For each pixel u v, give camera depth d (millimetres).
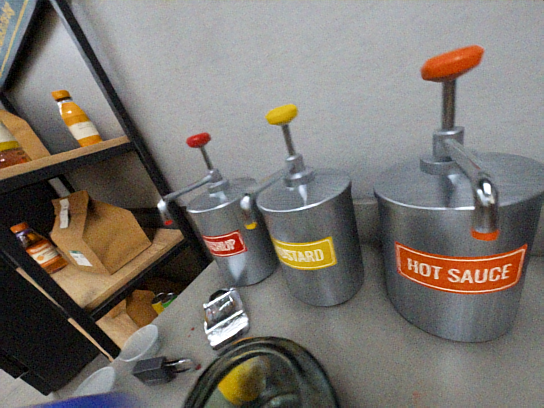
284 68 386
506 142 298
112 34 537
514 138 292
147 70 541
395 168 287
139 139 661
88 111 766
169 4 429
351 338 304
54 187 1427
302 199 289
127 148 634
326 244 304
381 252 430
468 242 200
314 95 385
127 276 651
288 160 315
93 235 644
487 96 285
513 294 227
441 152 225
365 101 353
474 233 139
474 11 255
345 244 317
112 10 501
